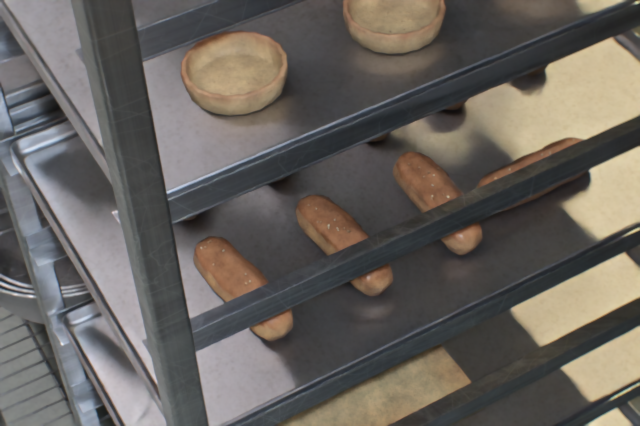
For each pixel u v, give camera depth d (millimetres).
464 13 895
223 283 1031
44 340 1936
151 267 748
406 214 1114
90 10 609
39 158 1184
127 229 733
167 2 918
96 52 628
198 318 882
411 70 854
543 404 1276
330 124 797
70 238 1111
